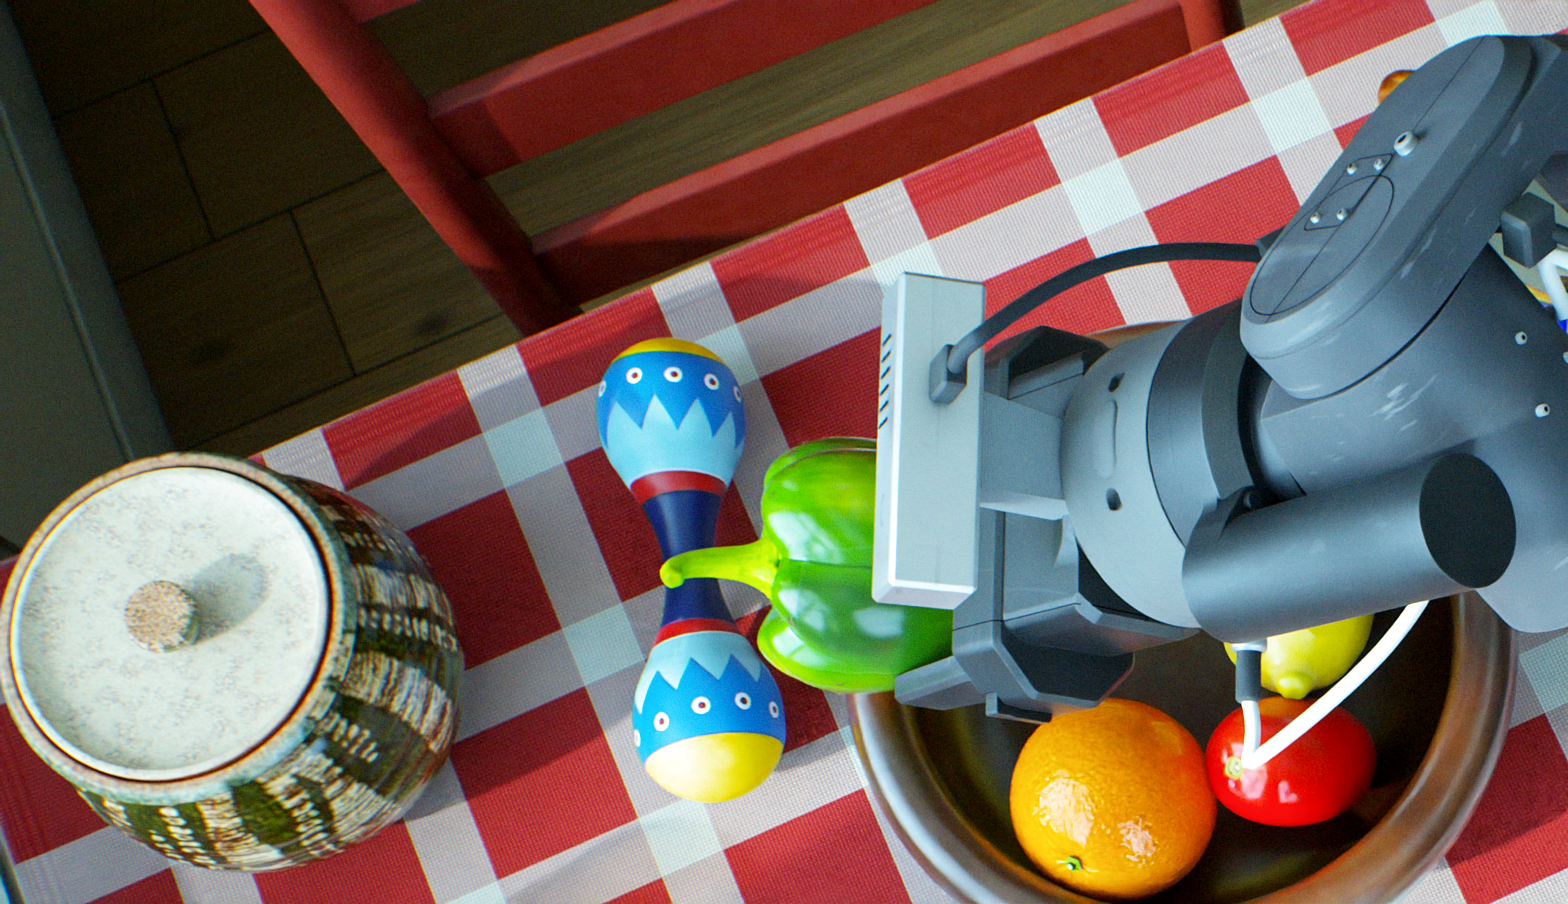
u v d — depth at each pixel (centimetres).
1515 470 68.6
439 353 187.8
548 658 104.7
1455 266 66.3
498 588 105.3
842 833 103.1
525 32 192.8
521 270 121.4
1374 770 98.1
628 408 101.0
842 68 191.7
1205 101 108.9
